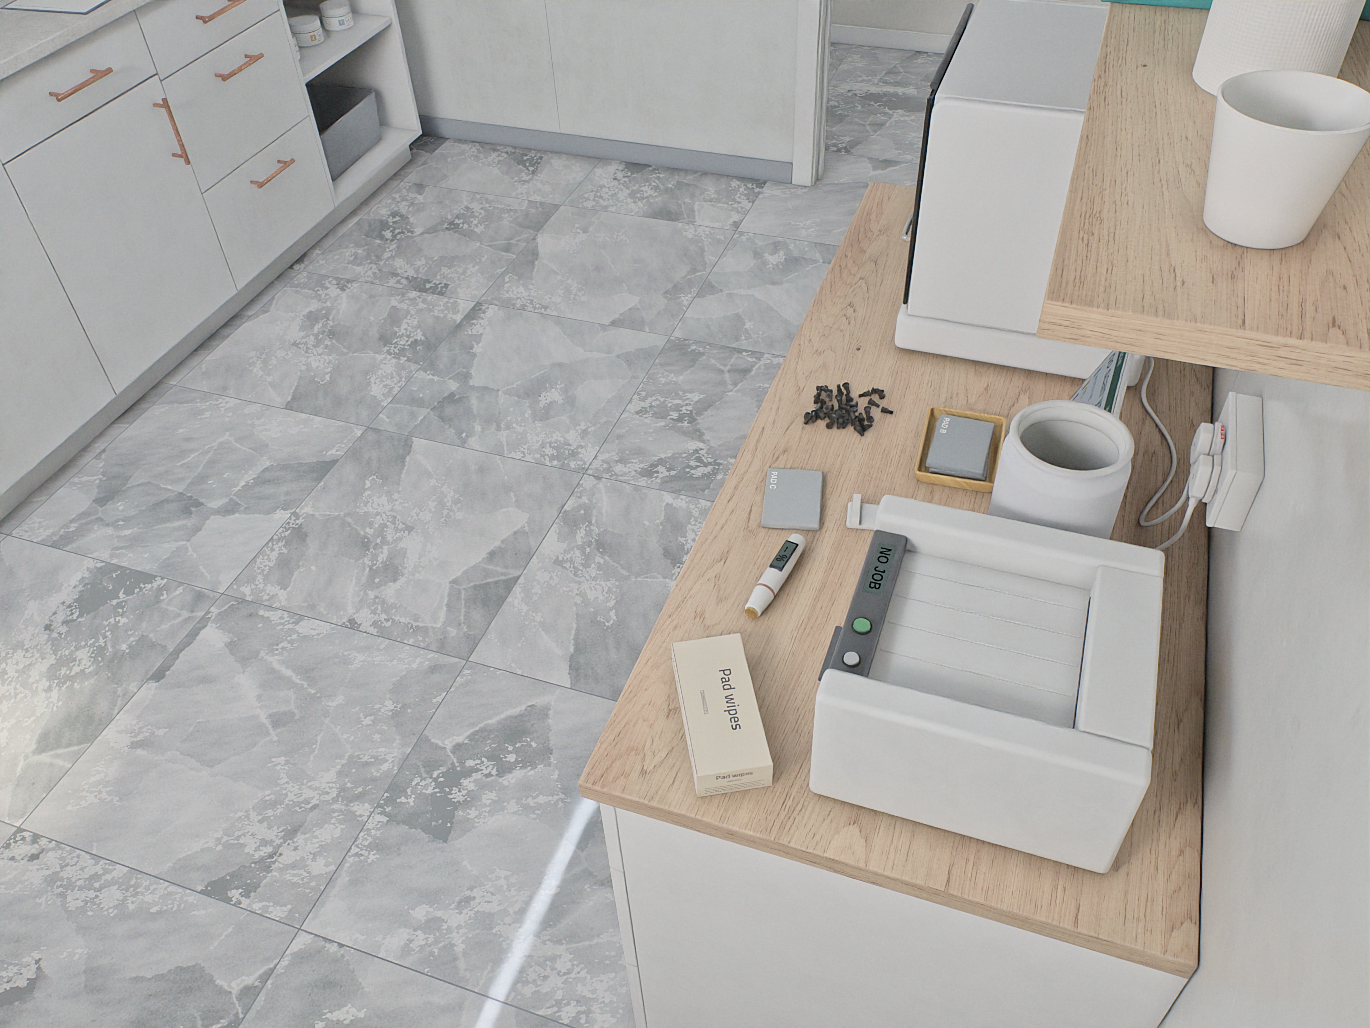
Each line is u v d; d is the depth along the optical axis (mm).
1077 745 981
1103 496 1191
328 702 2178
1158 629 1077
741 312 3120
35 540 2542
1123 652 1057
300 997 1758
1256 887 895
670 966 1416
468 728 2122
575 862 1911
